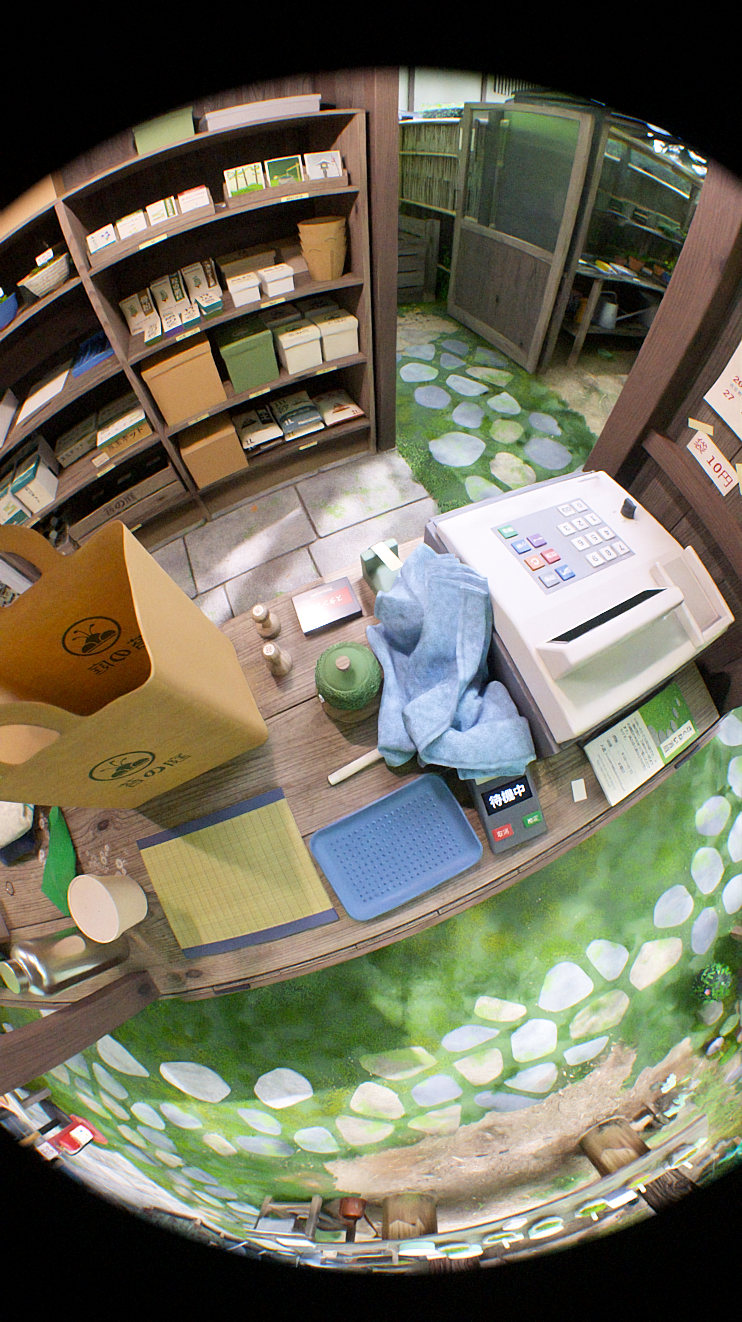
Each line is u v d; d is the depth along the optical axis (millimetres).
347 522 1652
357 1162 832
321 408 1552
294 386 1685
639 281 1371
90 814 535
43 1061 150
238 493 1648
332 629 622
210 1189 594
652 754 553
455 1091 1001
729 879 1218
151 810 542
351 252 839
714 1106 705
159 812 542
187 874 513
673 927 1182
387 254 815
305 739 576
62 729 249
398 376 1949
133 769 403
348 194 598
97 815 535
